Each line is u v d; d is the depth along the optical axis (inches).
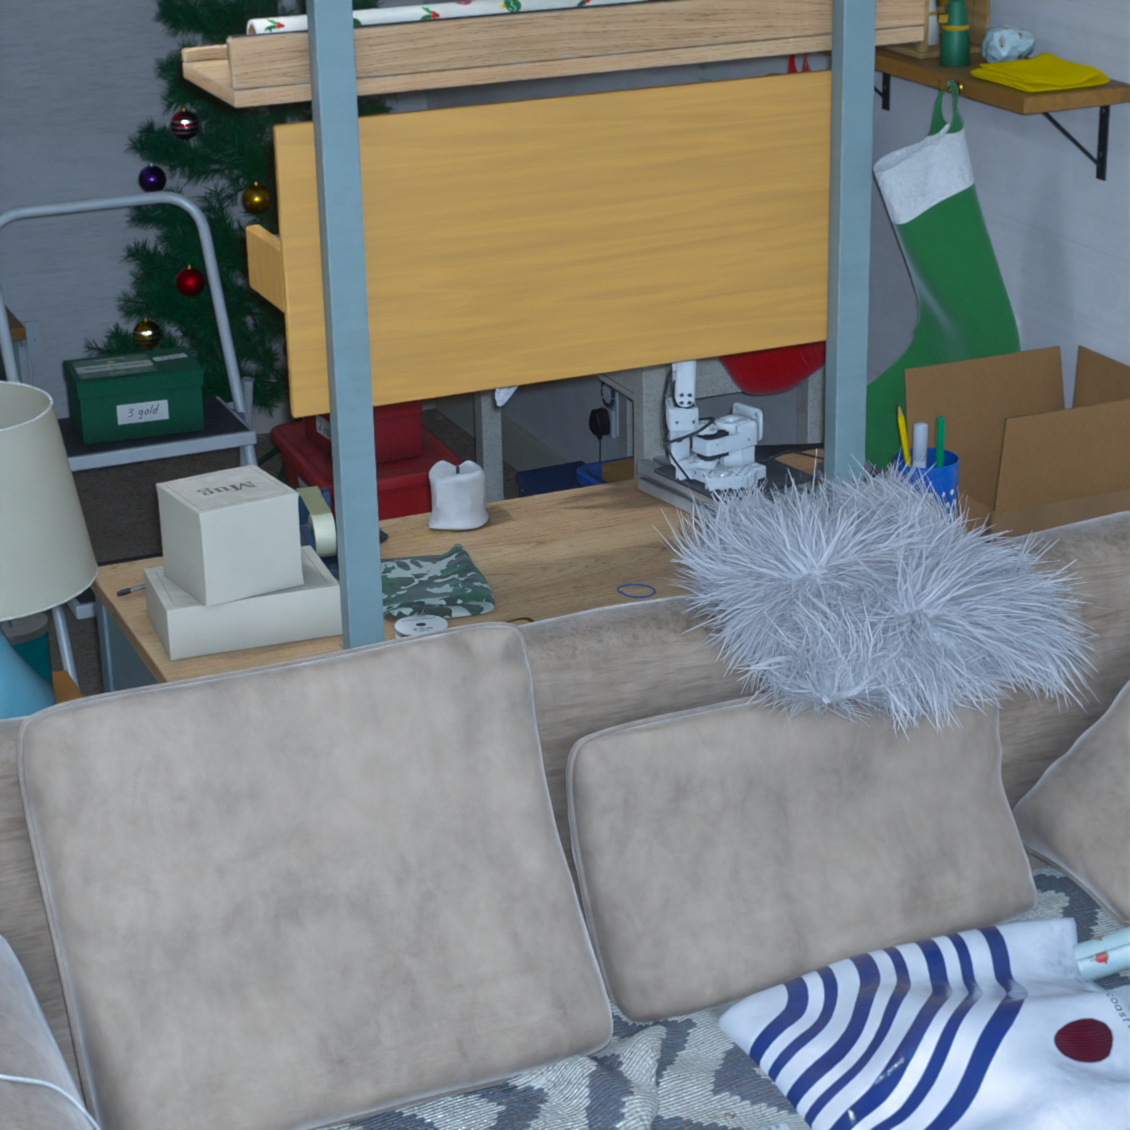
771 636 103.10
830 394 112.21
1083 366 135.81
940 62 136.03
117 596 114.75
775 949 101.89
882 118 153.99
